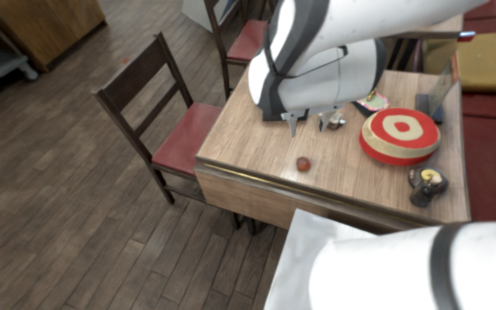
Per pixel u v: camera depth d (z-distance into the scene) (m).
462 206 0.688
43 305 1.339
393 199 0.713
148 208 1.575
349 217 0.742
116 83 1.021
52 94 2.321
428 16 0.193
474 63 1.295
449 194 0.708
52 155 1.905
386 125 0.769
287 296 0.575
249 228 1.344
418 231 0.233
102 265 1.410
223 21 1.595
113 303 1.299
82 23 2.673
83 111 2.153
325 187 0.753
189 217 1.512
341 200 0.748
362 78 0.368
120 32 2.841
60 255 1.469
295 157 0.823
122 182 1.705
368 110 0.869
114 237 1.493
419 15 0.191
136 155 1.826
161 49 1.189
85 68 2.509
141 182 1.689
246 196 0.882
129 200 1.621
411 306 0.195
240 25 2.108
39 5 2.341
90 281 1.371
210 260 1.362
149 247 1.437
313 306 0.261
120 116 1.053
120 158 1.825
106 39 2.783
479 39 1.385
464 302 0.168
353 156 0.804
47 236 1.543
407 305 0.197
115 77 1.015
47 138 2.011
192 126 1.308
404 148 0.724
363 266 0.233
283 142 0.863
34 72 2.431
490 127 1.143
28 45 2.317
